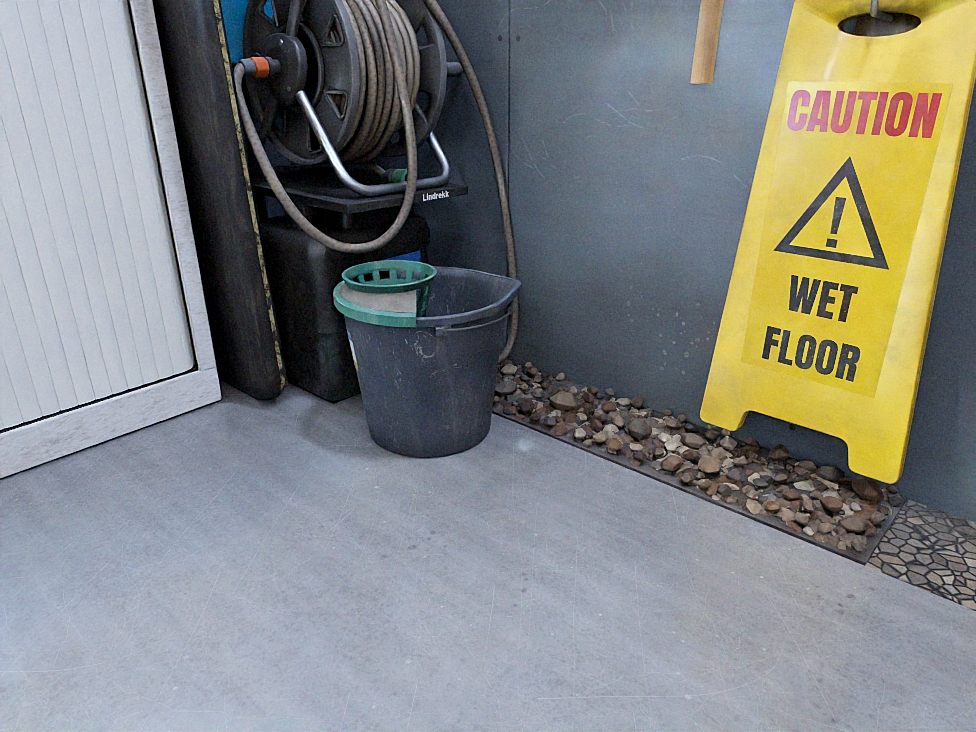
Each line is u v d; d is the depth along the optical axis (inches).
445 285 51.18
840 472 42.70
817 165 36.97
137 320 48.27
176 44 43.86
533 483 43.53
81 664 30.67
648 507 41.14
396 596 34.45
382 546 37.98
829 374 39.44
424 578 35.63
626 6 44.18
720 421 44.83
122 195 45.43
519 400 52.88
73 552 37.66
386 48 47.16
